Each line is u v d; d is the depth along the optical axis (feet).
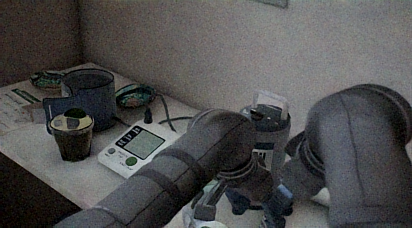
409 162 1.469
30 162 3.551
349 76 3.213
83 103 3.780
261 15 3.488
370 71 3.104
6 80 4.749
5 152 3.749
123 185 1.889
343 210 1.414
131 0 4.372
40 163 3.543
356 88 1.595
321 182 1.804
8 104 4.299
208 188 2.590
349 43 3.123
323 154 1.565
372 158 1.440
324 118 1.564
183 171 1.955
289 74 3.525
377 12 2.931
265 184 2.455
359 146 1.464
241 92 3.912
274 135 2.832
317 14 3.193
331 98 1.534
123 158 3.436
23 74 4.848
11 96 4.432
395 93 1.586
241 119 2.229
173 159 1.985
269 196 2.307
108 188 3.310
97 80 4.073
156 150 3.417
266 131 2.817
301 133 1.938
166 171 1.926
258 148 2.878
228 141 2.165
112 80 3.848
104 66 5.071
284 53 3.483
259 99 3.812
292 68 3.487
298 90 3.528
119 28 4.649
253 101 2.978
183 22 4.041
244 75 3.818
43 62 4.948
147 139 3.507
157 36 4.329
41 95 4.474
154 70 4.547
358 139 1.468
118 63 4.885
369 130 1.470
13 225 5.580
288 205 2.205
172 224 3.020
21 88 4.577
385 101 1.508
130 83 4.765
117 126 4.033
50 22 4.820
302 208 3.198
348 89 1.611
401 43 2.909
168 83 4.484
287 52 3.462
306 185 1.800
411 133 1.573
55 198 5.853
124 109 4.144
